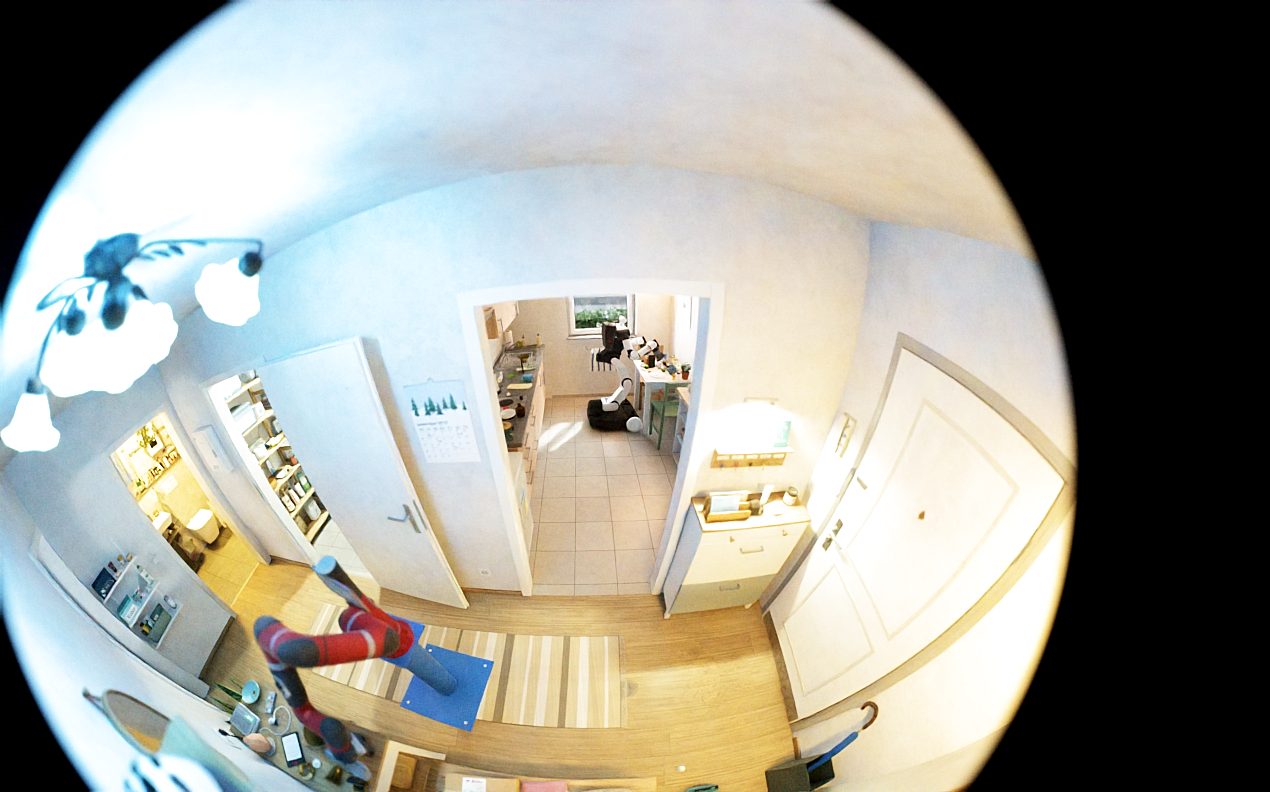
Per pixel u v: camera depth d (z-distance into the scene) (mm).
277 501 2252
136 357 239
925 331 510
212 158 179
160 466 2349
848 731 653
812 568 1320
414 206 922
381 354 1312
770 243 826
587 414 4274
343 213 851
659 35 133
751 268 908
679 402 3060
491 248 1017
